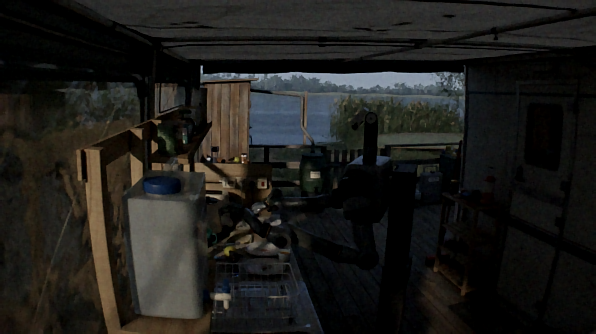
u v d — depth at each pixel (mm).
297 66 3252
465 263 2875
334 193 2039
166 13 947
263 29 1311
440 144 5916
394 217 1561
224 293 961
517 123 2782
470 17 1013
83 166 769
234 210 1393
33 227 3777
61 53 780
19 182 3554
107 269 776
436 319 2489
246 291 1483
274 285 1579
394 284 1535
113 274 792
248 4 855
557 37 1450
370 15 999
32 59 635
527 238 2495
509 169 2844
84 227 4942
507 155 2889
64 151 5371
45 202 4687
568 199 2133
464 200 3076
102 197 779
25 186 3691
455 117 18244
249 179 2560
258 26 1189
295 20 1067
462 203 2994
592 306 1688
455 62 3603
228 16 1007
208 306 957
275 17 1010
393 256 1556
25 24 589
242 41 1868
